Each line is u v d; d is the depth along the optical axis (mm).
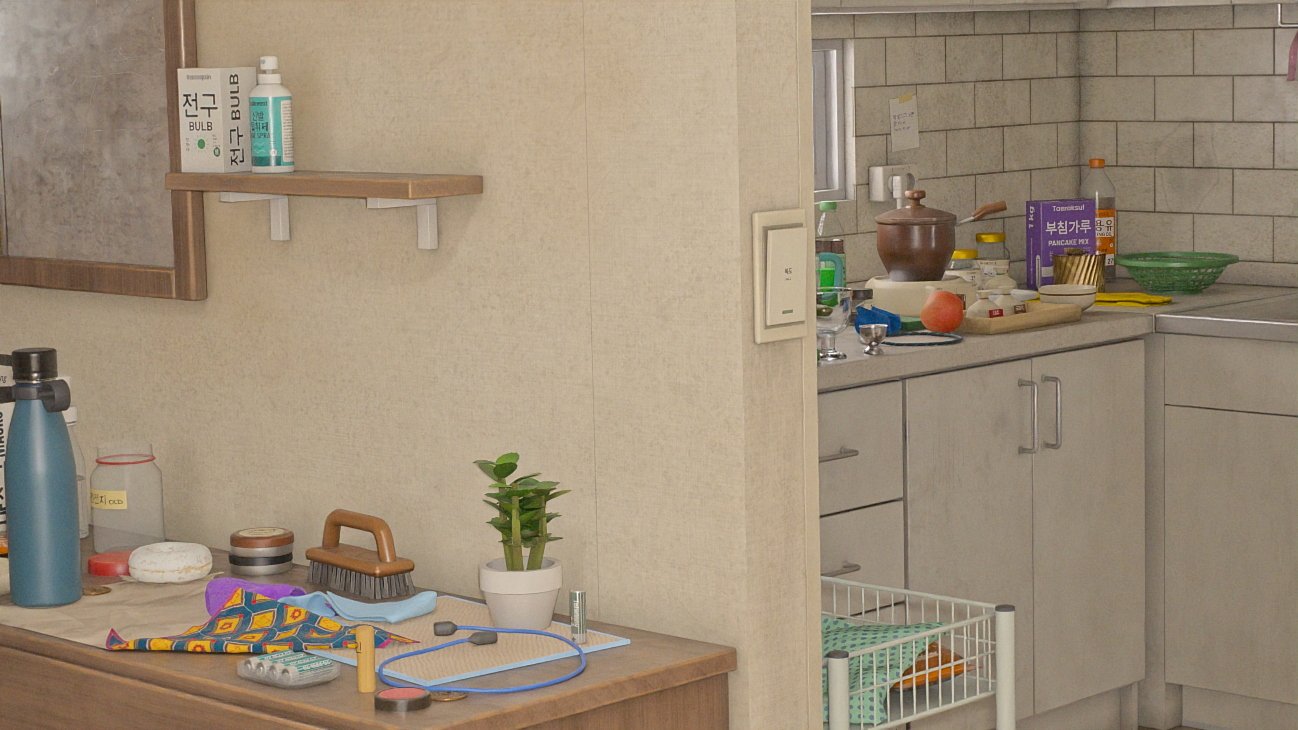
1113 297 5511
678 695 2464
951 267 5824
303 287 2903
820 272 5279
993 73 5884
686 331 2512
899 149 5669
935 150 5758
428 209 2727
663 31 2493
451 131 2711
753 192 2462
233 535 2894
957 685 2892
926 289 5258
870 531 4782
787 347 2509
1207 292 5714
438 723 2248
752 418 2481
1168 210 5983
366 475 2861
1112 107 6059
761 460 2494
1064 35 6061
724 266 2470
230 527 3038
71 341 3222
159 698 2460
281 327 2936
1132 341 5326
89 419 3212
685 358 2516
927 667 2777
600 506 2616
